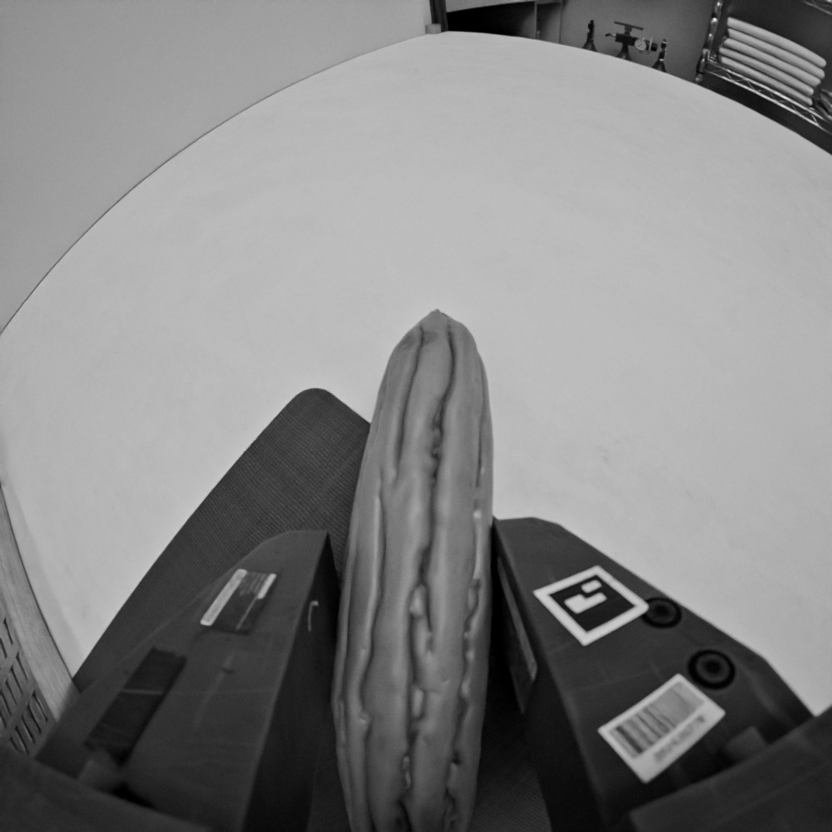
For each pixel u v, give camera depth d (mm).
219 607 59
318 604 71
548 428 126
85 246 245
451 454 88
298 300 164
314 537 85
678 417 122
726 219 167
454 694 65
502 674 94
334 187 203
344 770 65
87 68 160
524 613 60
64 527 129
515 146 208
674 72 860
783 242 158
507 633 72
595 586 61
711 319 138
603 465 119
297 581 69
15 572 112
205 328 165
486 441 98
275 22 266
